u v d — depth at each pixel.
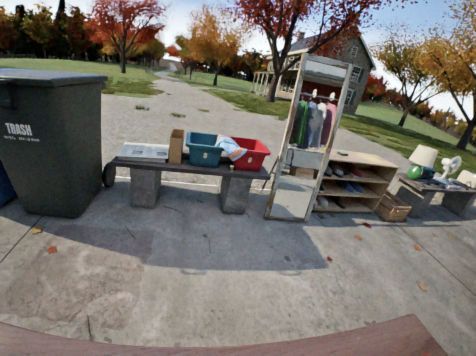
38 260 0.975
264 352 0.247
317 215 1.817
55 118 0.961
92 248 1.139
